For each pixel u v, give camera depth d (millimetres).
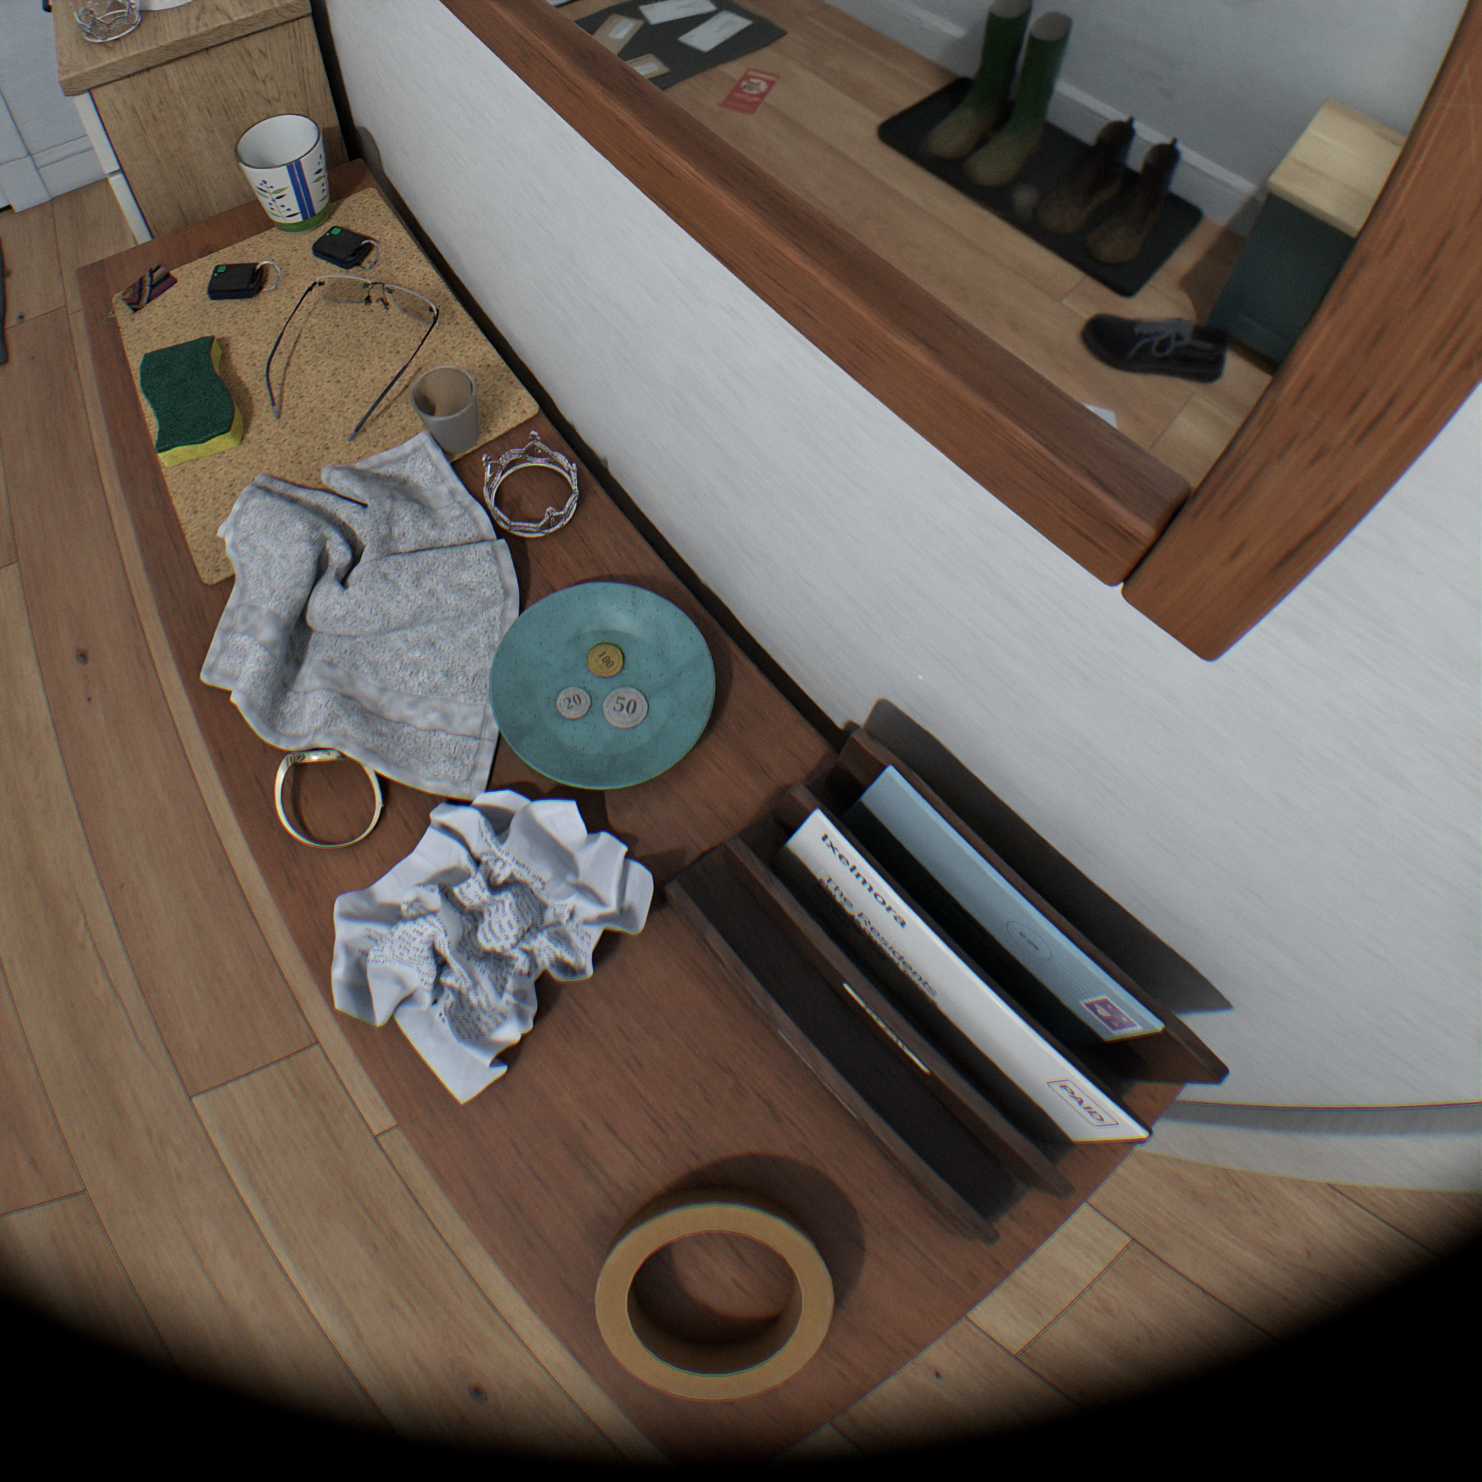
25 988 555
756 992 267
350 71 915
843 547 370
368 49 805
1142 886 256
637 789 403
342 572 484
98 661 1015
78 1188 341
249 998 633
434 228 822
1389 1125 132
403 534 525
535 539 553
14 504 1228
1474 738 134
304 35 888
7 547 1151
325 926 313
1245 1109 215
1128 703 241
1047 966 242
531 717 430
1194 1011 242
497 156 580
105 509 1259
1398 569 152
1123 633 235
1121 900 270
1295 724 182
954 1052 249
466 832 366
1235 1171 390
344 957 285
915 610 337
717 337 402
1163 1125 259
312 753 380
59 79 725
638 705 442
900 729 389
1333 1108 169
